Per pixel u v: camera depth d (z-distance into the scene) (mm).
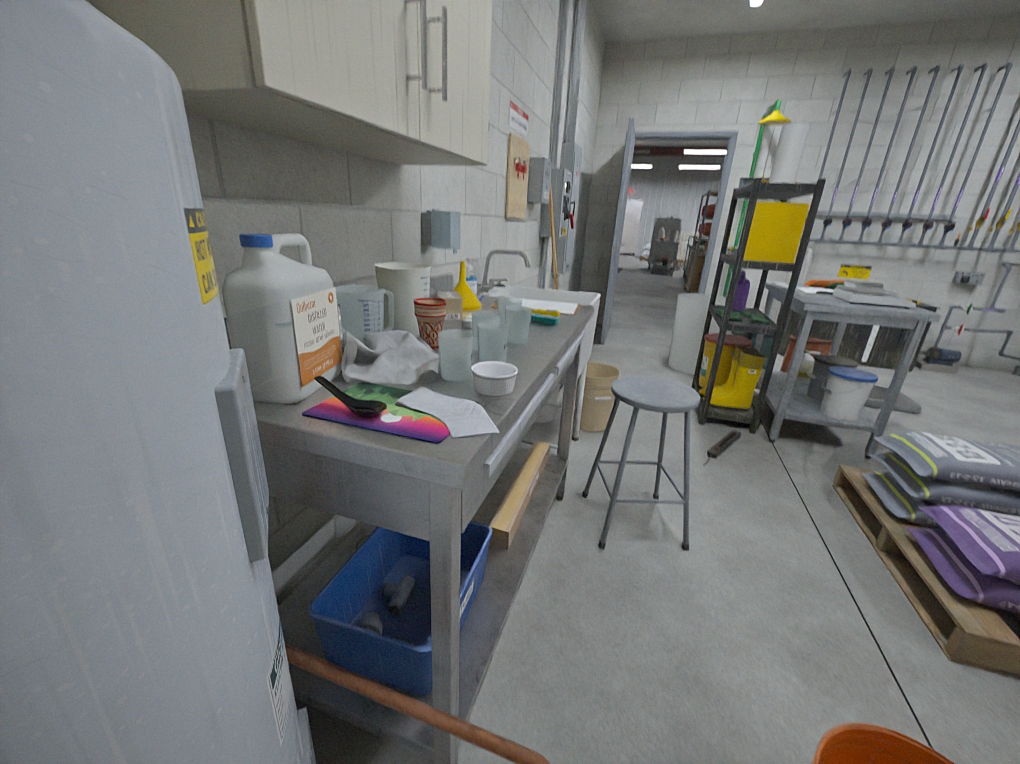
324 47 674
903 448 1832
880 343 4226
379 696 683
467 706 938
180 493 310
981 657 1301
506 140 2305
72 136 223
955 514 1537
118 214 250
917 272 4384
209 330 346
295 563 1243
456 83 1085
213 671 357
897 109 4047
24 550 225
